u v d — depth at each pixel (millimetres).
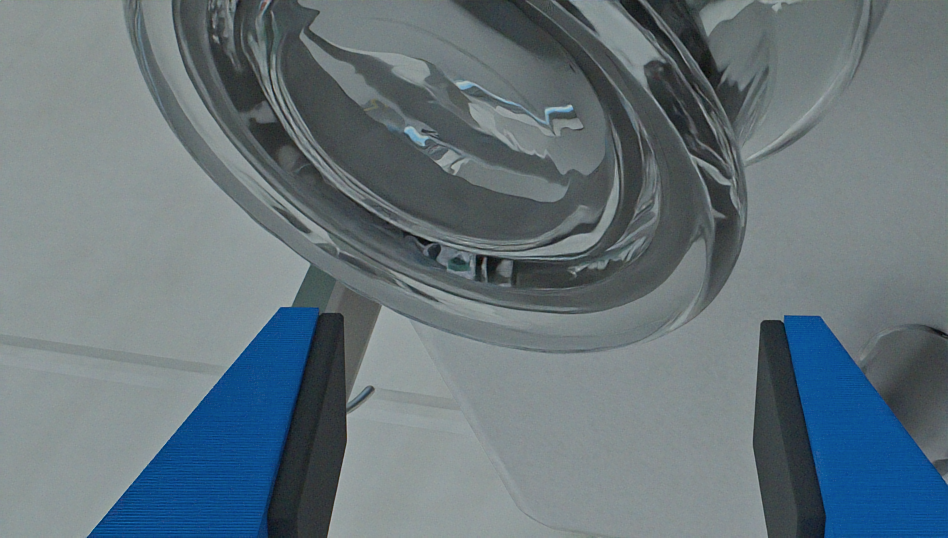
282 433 146
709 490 645
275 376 154
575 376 620
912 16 455
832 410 156
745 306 562
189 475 140
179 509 136
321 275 483
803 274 542
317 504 150
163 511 135
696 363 592
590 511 682
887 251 522
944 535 140
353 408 439
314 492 148
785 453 151
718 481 639
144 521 134
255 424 147
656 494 658
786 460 150
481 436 673
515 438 662
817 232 526
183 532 133
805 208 520
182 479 139
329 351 160
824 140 498
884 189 504
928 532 140
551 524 702
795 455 150
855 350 560
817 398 157
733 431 613
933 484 146
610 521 683
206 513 135
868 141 492
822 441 151
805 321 170
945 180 493
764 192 521
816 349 165
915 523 141
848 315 549
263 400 151
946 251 514
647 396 615
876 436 152
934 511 143
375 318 478
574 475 667
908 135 486
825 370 162
